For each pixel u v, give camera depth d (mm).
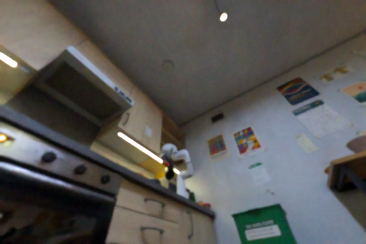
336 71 1712
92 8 1491
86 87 1198
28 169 492
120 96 1271
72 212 543
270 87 2111
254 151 1683
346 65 1692
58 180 548
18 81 955
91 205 605
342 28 1777
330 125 1425
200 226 1259
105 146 1465
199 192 1756
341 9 1641
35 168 514
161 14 1563
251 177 1538
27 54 905
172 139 2170
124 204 754
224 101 2417
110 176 731
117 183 747
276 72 2120
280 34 1776
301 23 1710
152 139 1641
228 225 1398
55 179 542
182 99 2334
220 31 1711
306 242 1073
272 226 1000
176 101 2353
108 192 696
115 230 663
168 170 1008
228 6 1555
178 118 2608
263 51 1902
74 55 1024
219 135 2100
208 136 2206
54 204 510
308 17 1673
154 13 1554
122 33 1659
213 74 2075
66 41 1206
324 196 1162
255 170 1557
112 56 1820
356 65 1629
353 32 1816
